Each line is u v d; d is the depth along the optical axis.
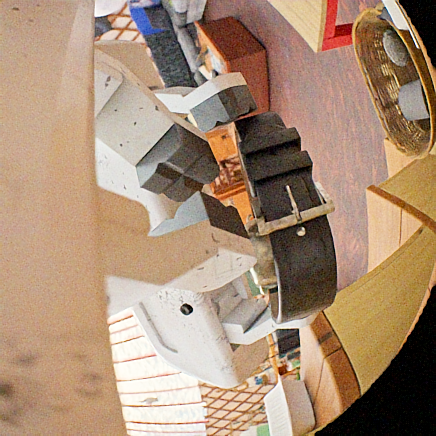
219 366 0.125
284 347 1.985
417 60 0.189
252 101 0.098
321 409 0.193
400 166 0.619
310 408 0.250
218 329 0.123
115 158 0.131
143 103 0.080
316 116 1.756
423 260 0.211
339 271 2.031
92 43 0.059
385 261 0.292
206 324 0.123
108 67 0.074
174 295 0.133
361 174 1.349
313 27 0.410
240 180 5.860
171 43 4.252
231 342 0.125
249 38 2.222
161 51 4.351
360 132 1.226
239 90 0.095
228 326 0.123
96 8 0.393
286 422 0.242
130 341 4.682
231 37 2.288
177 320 0.139
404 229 0.356
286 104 2.259
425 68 0.187
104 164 0.140
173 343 0.151
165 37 4.255
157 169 0.081
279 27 1.685
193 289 0.068
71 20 0.058
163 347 0.163
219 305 0.131
